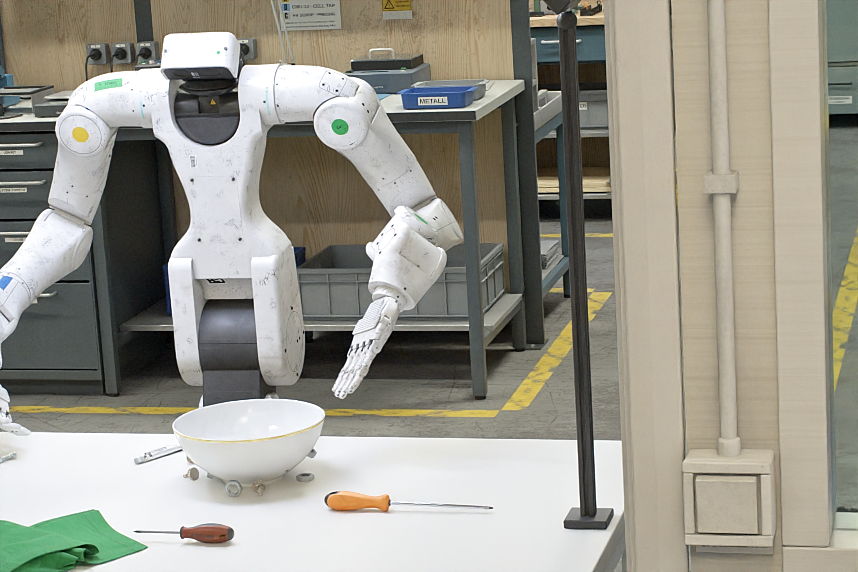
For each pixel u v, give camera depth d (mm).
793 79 2006
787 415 2074
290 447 3243
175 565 2961
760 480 2049
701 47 2026
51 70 7620
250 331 3850
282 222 7537
